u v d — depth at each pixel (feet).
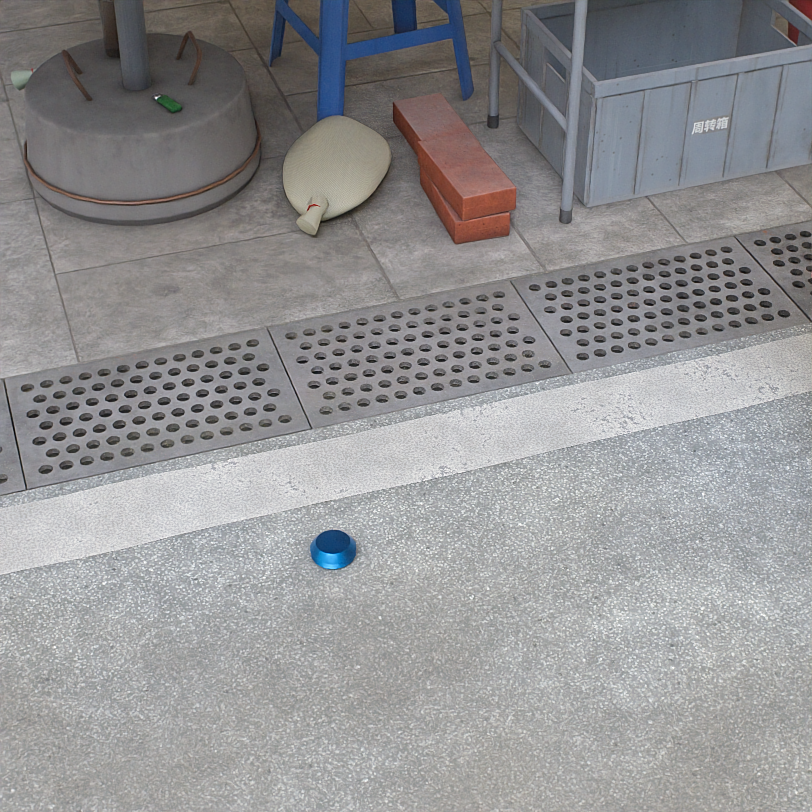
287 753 6.783
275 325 9.262
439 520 7.932
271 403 8.683
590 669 7.150
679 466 8.249
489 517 7.948
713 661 7.184
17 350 9.077
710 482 8.149
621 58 11.050
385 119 11.219
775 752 6.775
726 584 7.569
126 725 6.908
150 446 8.433
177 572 7.650
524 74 10.292
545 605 7.466
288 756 6.770
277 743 6.826
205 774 6.697
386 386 8.945
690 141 10.224
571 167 9.850
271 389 8.789
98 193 9.976
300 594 7.530
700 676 7.114
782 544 7.784
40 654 7.237
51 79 10.287
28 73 11.352
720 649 7.242
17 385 8.820
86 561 7.713
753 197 10.362
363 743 6.824
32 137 10.122
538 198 10.365
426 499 8.056
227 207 10.295
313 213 9.842
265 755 6.775
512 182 10.528
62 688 7.076
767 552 7.740
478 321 9.298
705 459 8.292
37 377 8.877
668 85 9.885
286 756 6.770
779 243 9.927
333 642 7.287
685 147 10.215
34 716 6.950
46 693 7.053
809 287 9.542
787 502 8.025
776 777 6.671
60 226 10.121
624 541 7.806
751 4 11.003
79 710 6.976
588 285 9.570
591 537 7.830
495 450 8.354
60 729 6.892
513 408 8.632
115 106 9.992
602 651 7.235
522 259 9.796
